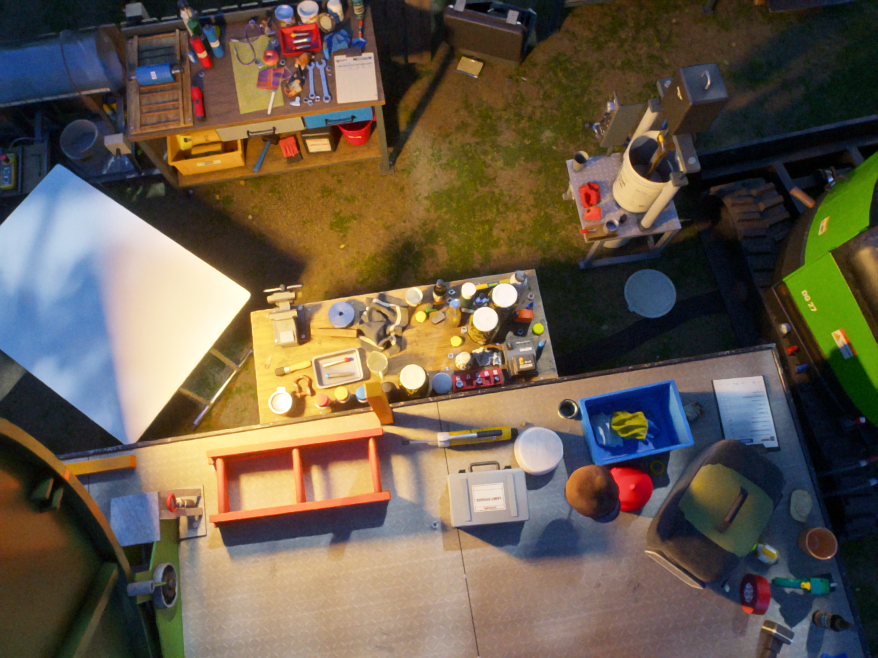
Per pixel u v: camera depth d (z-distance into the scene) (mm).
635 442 2602
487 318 2706
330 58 3408
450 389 2855
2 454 1689
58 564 1862
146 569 2240
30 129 4073
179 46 3406
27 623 1678
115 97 3870
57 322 3042
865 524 3094
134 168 3999
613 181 3537
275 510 2431
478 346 2907
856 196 2741
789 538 2498
